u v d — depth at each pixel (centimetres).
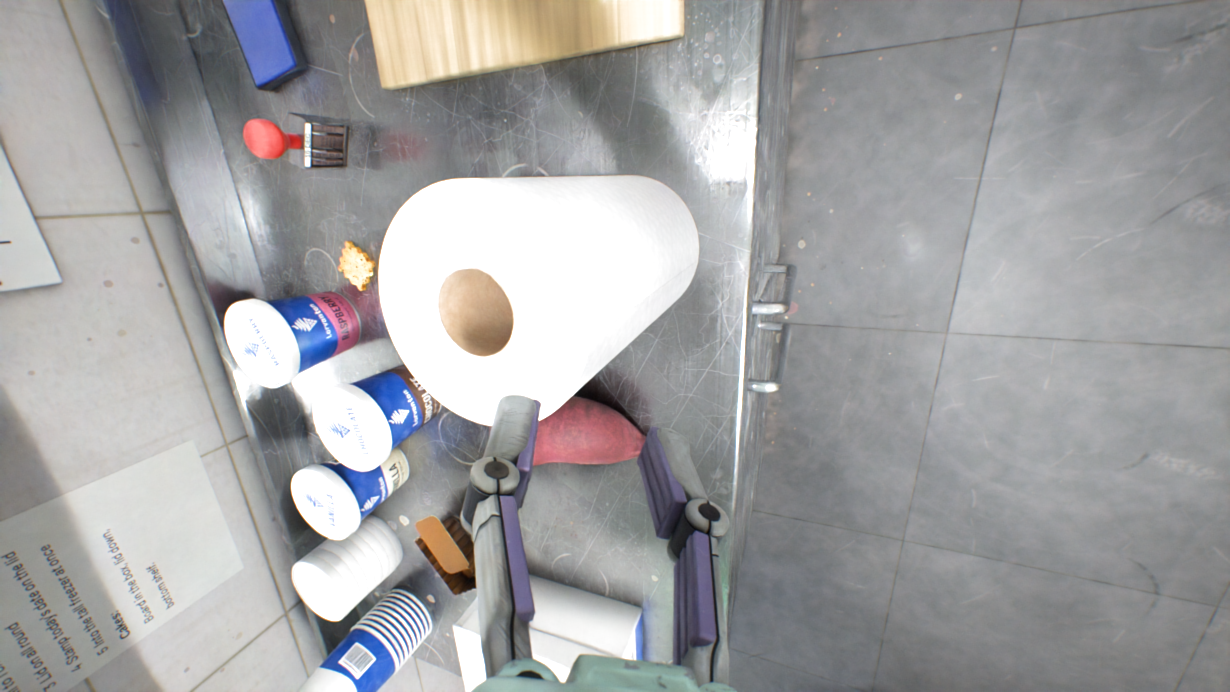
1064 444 111.9
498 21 40.0
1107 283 99.7
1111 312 101.0
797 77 108.3
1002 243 104.0
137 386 56.6
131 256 55.1
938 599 136.0
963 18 94.9
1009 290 106.2
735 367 43.5
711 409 45.8
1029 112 95.7
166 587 61.3
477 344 25.8
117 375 54.9
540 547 61.5
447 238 23.1
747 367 45.5
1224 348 96.4
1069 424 110.3
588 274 21.6
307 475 57.7
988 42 94.6
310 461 74.2
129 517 57.2
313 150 48.8
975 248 106.0
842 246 116.0
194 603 64.4
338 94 50.3
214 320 60.7
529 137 43.8
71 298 51.1
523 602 9.0
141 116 52.9
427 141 48.1
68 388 51.5
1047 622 126.7
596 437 44.7
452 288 25.2
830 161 111.1
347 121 51.1
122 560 57.0
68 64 49.5
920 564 134.7
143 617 59.5
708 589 10.6
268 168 57.8
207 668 66.7
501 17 39.8
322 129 48.8
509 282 22.5
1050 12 90.3
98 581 55.3
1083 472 112.4
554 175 44.1
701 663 9.4
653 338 45.7
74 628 54.0
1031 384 110.5
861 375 124.1
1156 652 119.3
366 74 48.2
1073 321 103.8
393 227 24.1
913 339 116.7
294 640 78.2
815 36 104.6
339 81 49.8
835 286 119.5
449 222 22.7
